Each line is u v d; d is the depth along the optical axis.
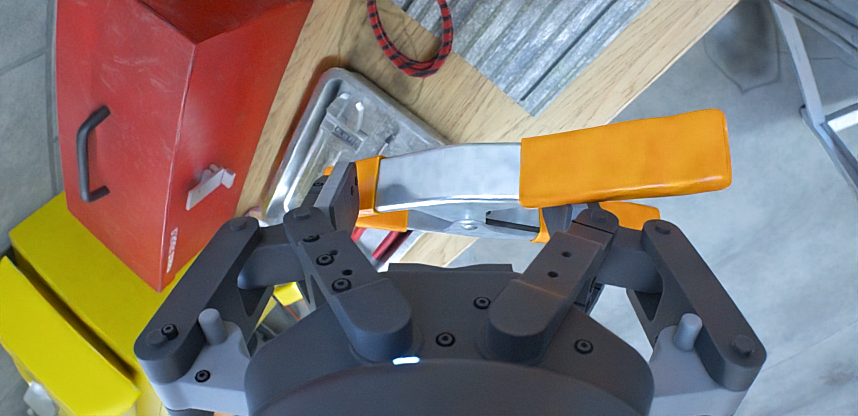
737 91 1.103
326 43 0.511
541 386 0.052
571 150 0.140
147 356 0.086
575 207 0.139
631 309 1.656
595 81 0.431
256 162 0.663
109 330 0.662
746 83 1.081
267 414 0.056
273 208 0.666
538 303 0.090
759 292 1.408
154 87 0.383
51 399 0.706
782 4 0.759
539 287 0.097
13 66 0.444
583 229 0.127
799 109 1.050
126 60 0.377
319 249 0.111
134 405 0.720
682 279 0.106
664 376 0.090
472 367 0.054
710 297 0.099
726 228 1.336
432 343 0.092
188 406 0.093
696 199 1.325
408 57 0.487
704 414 0.089
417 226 0.213
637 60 0.404
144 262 0.588
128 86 0.396
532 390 0.052
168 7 0.348
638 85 0.417
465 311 0.101
